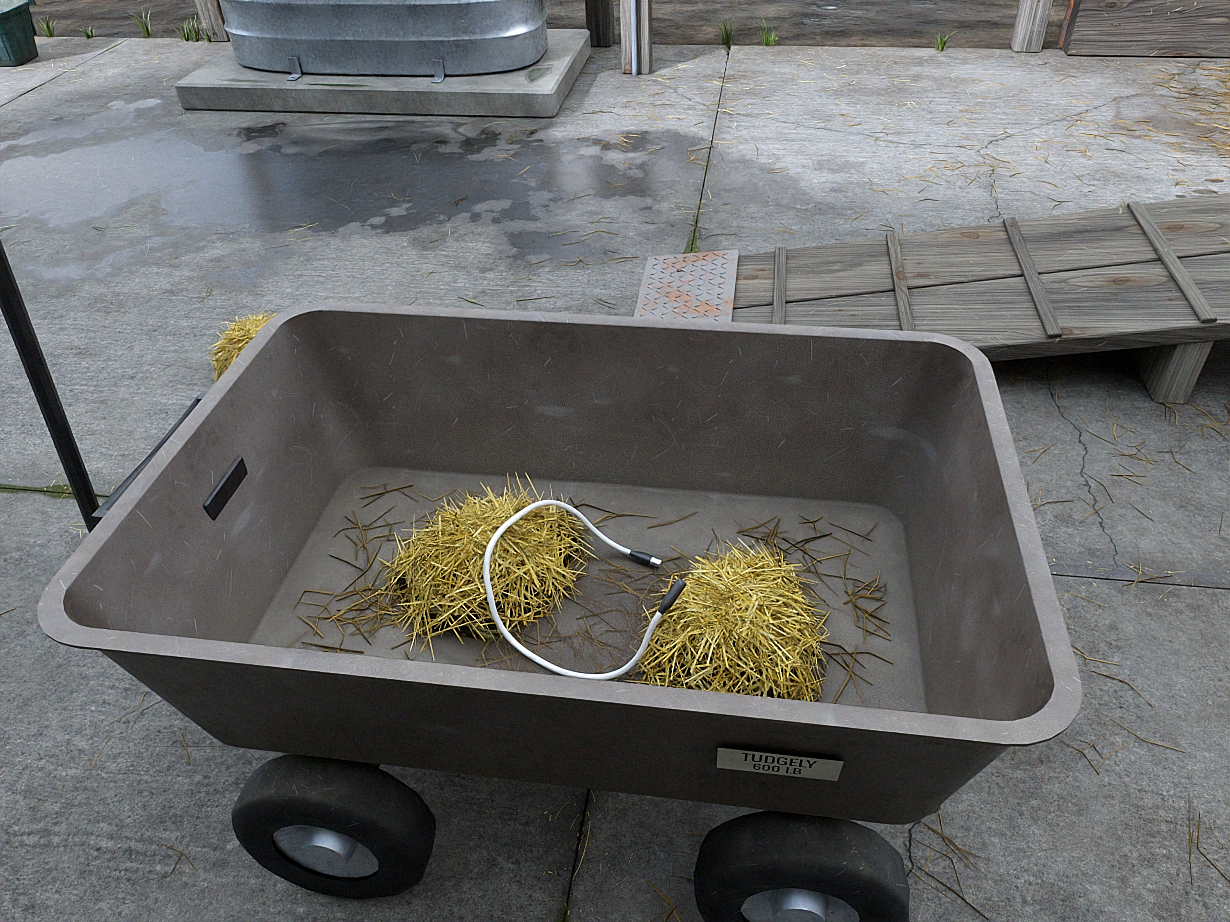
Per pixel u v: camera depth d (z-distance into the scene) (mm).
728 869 1071
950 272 2323
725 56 4137
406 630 1237
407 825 1150
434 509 1420
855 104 3617
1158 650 1556
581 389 1376
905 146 3276
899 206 2902
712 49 4223
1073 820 1329
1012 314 2124
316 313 1376
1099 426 2024
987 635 991
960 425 1213
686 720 873
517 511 1309
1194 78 3737
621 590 1281
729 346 1308
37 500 1935
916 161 3171
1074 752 1411
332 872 1236
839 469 1377
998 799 1357
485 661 1190
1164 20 3853
